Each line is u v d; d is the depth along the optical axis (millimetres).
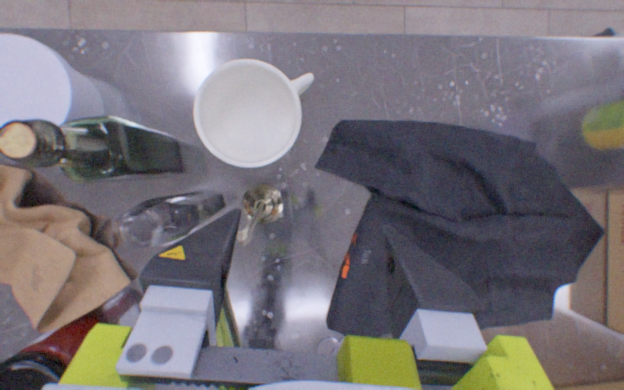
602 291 450
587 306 449
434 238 394
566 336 449
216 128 363
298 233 399
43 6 1136
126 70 365
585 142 430
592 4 1348
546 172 418
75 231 339
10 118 289
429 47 399
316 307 408
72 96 295
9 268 343
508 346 115
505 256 401
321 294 408
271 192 378
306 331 409
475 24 1302
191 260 123
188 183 381
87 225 358
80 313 349
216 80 332
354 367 96
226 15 1201
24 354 292
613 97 430
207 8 1193
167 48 368
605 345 457
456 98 407
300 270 403
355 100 394
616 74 428
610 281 442
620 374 463
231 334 400
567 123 426
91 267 365
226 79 344
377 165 393
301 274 403
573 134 428
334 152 393
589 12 1349
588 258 444
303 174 394
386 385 93
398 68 397
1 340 372
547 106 421
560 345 449
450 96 406
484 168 394
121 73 364
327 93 390
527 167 419
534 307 438
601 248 444
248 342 403
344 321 399
